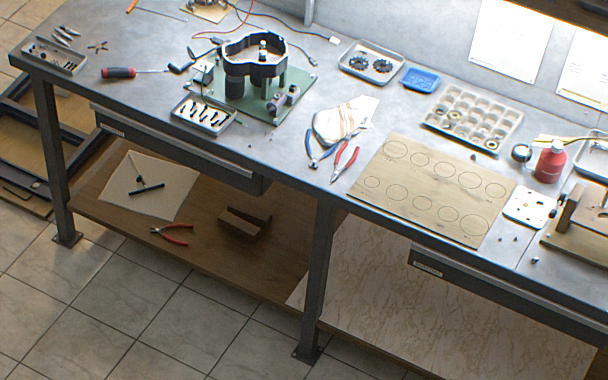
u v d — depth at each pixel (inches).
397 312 141.33
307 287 135.15
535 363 136.98
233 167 121.85
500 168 119.35
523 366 136.68
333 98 125.47
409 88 126.69
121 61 128.60
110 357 147.02
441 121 122.60
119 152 157.52
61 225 155.77
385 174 118.19
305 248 147.47
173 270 156.05
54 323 150.19
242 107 123.76
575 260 111.82
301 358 147.07
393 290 143.45
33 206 161.53
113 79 126.73
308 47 130.65
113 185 153.64
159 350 147.84
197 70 127.90
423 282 144.32
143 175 154.88
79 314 151.17
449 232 113.45
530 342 138.88
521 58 120.90
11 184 163.81
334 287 143.57
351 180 117.90
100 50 129.69
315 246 128.25
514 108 125.00
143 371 145.78
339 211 151.52
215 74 126.95
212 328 150.15
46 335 148.98
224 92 125.17
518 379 135.52
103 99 125.72
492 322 140.64
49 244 158.51
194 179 154.59
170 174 155.08
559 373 136.15
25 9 189.74
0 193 162.94
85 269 155.89
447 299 142.72
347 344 148.95
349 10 128.89
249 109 123.58
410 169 118.69
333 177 117.76
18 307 151.70
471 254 112.20
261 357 147.44
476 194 116.68
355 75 127.85
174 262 156.93
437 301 142.50
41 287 153.84
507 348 138.27
